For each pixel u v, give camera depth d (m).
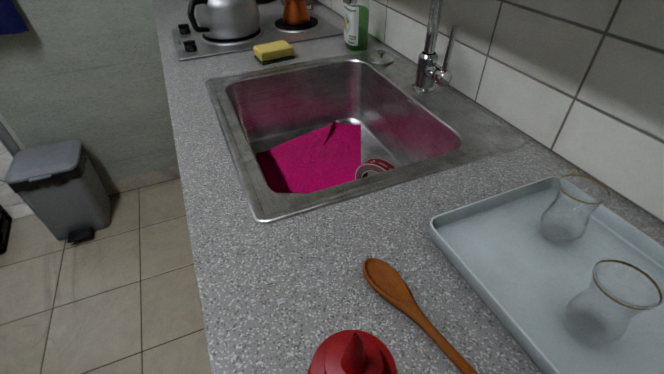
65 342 1.331
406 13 0.916
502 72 0.686
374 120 0.973
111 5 1.458
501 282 0.430
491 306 0.400
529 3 0.597
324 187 0.831
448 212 0.491
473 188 0.564
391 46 1.023
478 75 0.745
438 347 0.376
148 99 1.732
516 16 0.626
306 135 0.971
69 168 1.507
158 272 1.560
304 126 1.026
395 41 0.997
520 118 0.676
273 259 0.468
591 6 0.510
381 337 0.386
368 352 0.197
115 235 1.730
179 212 1.840
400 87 0.832
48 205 1.574
